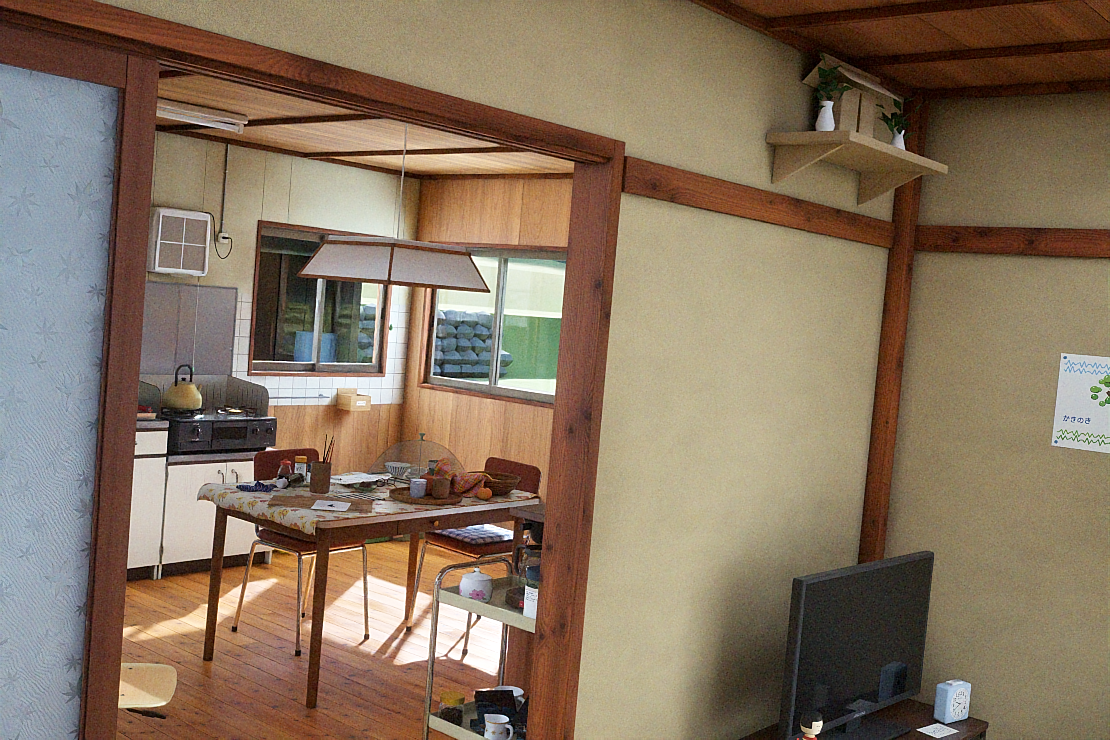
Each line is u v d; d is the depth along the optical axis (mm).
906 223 3652
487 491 4868
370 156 6807
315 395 7169
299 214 6945
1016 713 3476
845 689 3165
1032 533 3453
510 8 2300
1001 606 3508
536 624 2711
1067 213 3400
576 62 2466
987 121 3553
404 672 4758
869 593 3210
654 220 2731
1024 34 2905
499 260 7212
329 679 4597
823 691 3078
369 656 4926
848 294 3512
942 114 3644
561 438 2670
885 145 3066
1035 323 3454
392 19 2078
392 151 6418
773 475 3277
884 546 3745
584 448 2626
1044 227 3441
